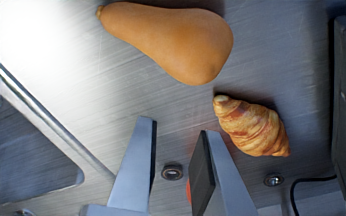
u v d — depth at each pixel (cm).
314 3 25.0
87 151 43.0
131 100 35.5
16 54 30.0
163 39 23.3
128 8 23.9
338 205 50.1
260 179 48.2
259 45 29.1
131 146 9.7
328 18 26.0
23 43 28.9
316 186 49.8
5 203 57.8
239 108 33.5
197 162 11.6
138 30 23.9
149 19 23.5
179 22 22.8
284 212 54.2
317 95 33.9
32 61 30.8
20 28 27.5
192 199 11.4
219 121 36.1
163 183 49.6
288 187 50.1
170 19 23.1
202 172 10.7
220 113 34.0
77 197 53.8
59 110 36.8
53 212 59.2
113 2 25.8
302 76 31.8
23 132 66.0
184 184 49.8
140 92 34.5
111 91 34.4
